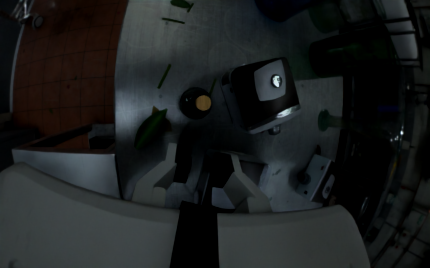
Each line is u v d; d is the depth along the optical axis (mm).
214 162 98
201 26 229
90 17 721
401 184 1041
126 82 209
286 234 53
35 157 229
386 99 1049
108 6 751
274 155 320
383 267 806
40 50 600
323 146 381
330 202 1750
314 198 321
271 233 52
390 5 249
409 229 685
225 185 94
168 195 259
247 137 291
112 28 809
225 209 238
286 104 240
